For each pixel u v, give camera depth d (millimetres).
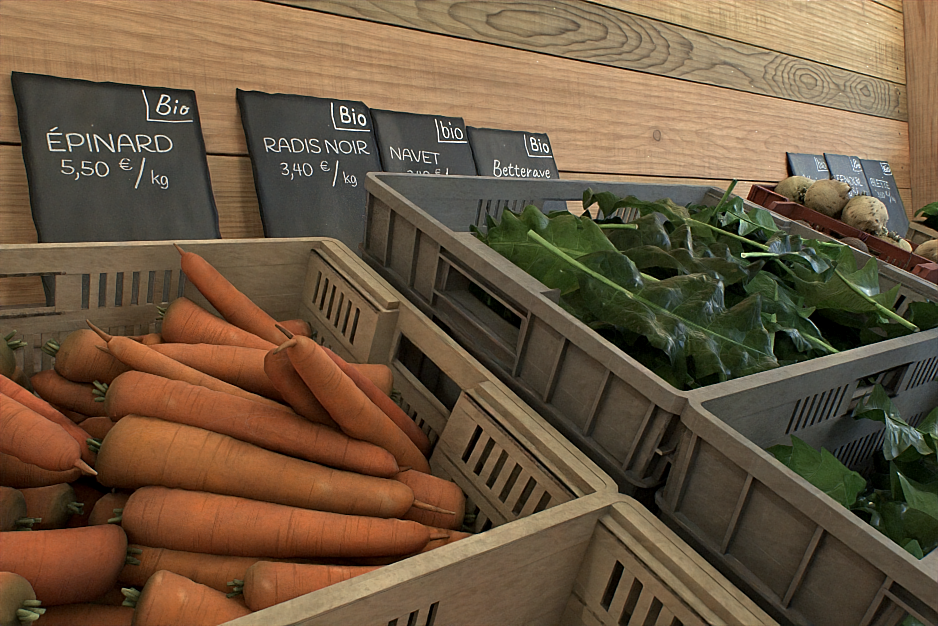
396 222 684
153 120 887
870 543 368
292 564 434
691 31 1606
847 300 746
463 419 547
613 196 798
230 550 452
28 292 818
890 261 1371
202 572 447
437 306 652
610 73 1437
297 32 1025
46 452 413
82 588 406
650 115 1514
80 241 801
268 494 475
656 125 1526
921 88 2285
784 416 542
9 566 381
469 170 1176
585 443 518
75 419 575
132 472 463
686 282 582
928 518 500
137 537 449
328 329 691
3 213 804
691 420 444
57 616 416
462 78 1207
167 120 898
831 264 742
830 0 2012
